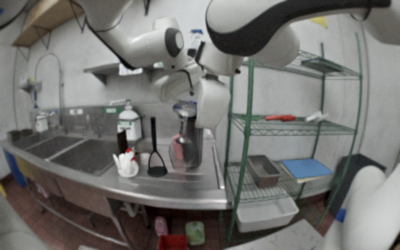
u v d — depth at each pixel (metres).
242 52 0.147
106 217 1.103
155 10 0.869
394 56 0.454
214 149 0.909
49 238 0.490
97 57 0.937
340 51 0.934
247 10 0.109
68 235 0.668
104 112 1.024
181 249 0.915
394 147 0.599
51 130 1.046
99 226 0.953
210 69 0.283
